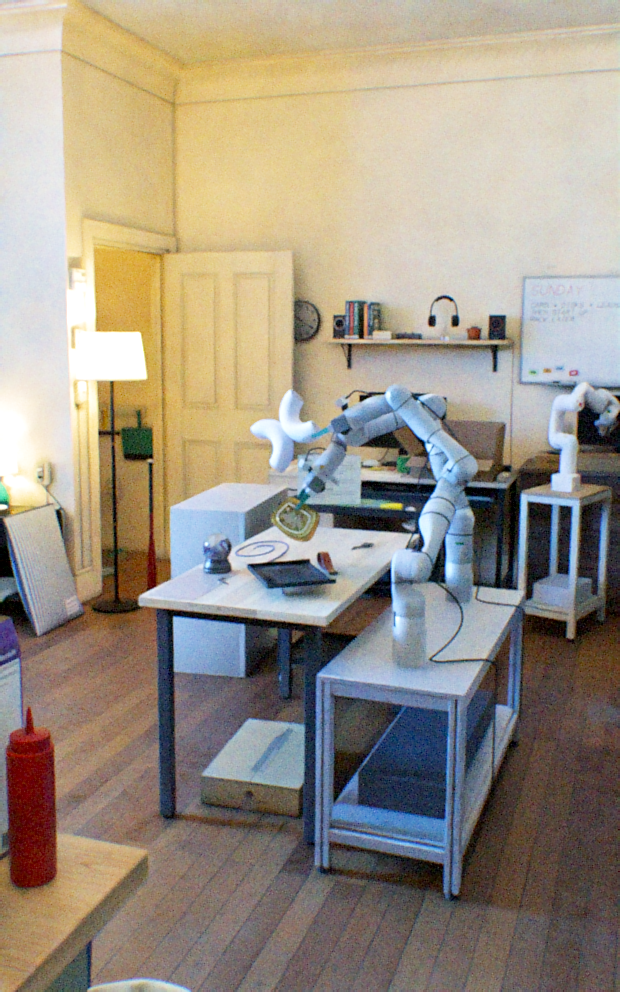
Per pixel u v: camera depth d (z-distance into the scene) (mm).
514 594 3595
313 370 6297
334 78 5958
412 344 6060
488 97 5705
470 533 3435
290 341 6103
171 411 6479
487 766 3190
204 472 6459
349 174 6040
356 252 6094
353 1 4956
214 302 6266
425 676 2733
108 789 3337
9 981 969
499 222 5784
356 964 2422
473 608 3409
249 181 6260
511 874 2828
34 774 1112
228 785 3200
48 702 4112
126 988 1639
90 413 5577
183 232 6460
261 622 2936
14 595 5325
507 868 2860
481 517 6039
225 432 6355
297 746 3456
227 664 4427
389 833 2760
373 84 5897
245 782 3186
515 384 5886
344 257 6124
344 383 6240
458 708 2610
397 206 5970
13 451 5448
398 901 2691
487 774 3157
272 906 2664
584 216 5623
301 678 4415
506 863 2887
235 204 6313
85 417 5568
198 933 2543
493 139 5729
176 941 2509
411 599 2789
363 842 2768
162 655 3055
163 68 6037
